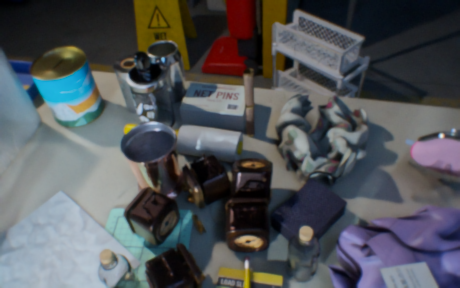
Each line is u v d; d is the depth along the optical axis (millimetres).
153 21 2190
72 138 746
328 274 526
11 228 611
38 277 553
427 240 463
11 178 687
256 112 757
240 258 551
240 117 702
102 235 590
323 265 535
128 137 597
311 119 677
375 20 2544
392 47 2326
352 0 1866
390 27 2475
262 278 520
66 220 616
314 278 524
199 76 2272
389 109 735
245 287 508
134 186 654
